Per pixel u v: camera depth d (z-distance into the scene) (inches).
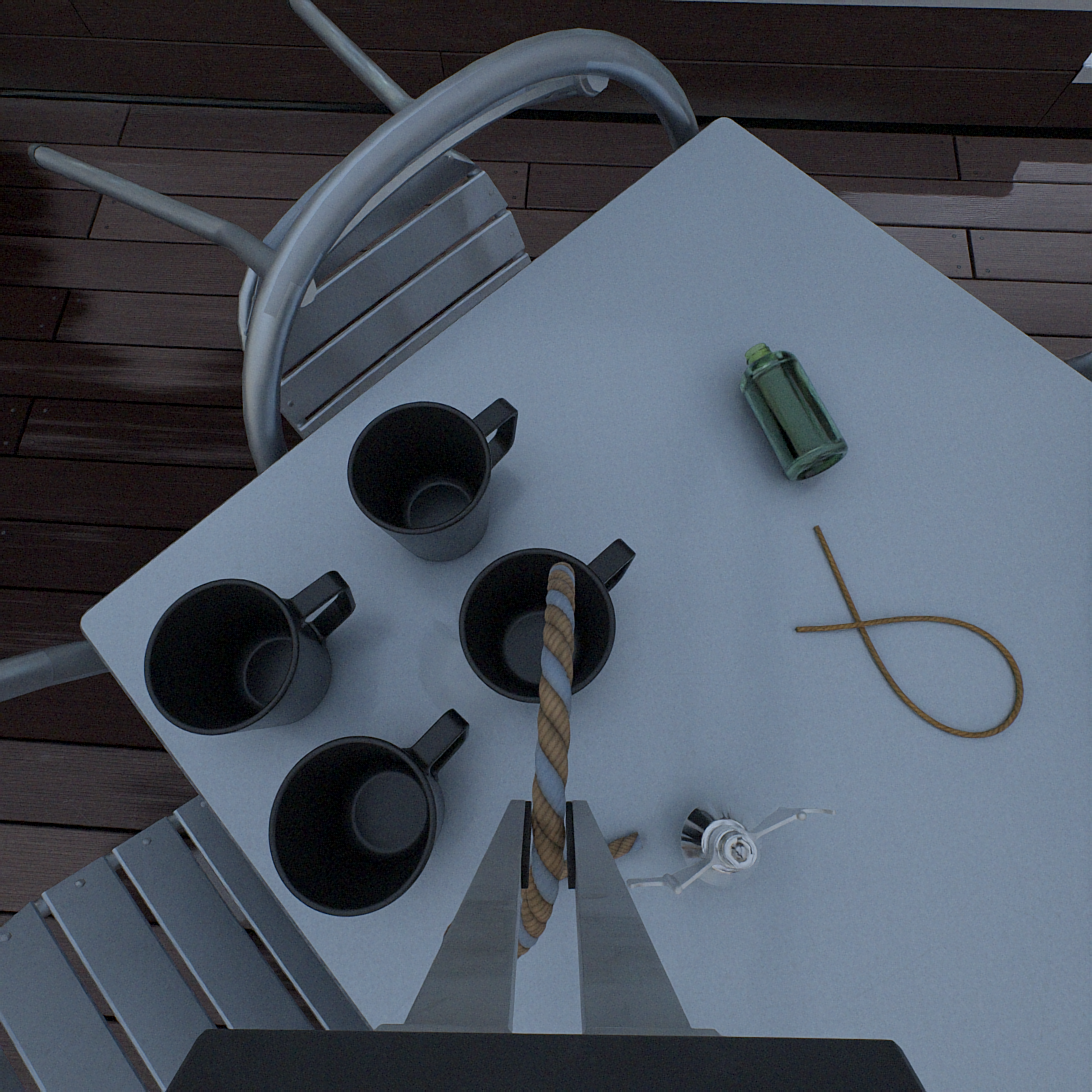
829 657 17.76
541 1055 3.81
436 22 54.92
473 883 6.51
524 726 17.35
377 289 31.99
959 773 16.84
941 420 19.80
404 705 17.55
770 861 16.30
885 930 15.81
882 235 21.84
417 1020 4.88
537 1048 3.85
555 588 9.40
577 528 18.95
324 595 15.47
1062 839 16.35
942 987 15.45
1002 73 55.89
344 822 16.34
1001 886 16.06
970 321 20.81
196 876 26.10
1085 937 15.71
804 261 21.57
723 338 20.74
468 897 6.29
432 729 14.53
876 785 16.78
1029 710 17.27
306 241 17.14
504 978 5.29
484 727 17.36
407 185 30.25
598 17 53.70
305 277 17.60
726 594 18.31
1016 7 51.01
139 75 61.21
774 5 52.05
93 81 62.13
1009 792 16.69
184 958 24.39
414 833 16.35
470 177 32.29
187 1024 23.22
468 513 15.38
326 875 14.23
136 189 29.54
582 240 21.94
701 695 17.52
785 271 21.47
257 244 22.00
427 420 16.73
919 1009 15.32
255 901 26.46
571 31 18.94
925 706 17.34
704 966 15.64
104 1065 21.56
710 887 16.15
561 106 61.22
